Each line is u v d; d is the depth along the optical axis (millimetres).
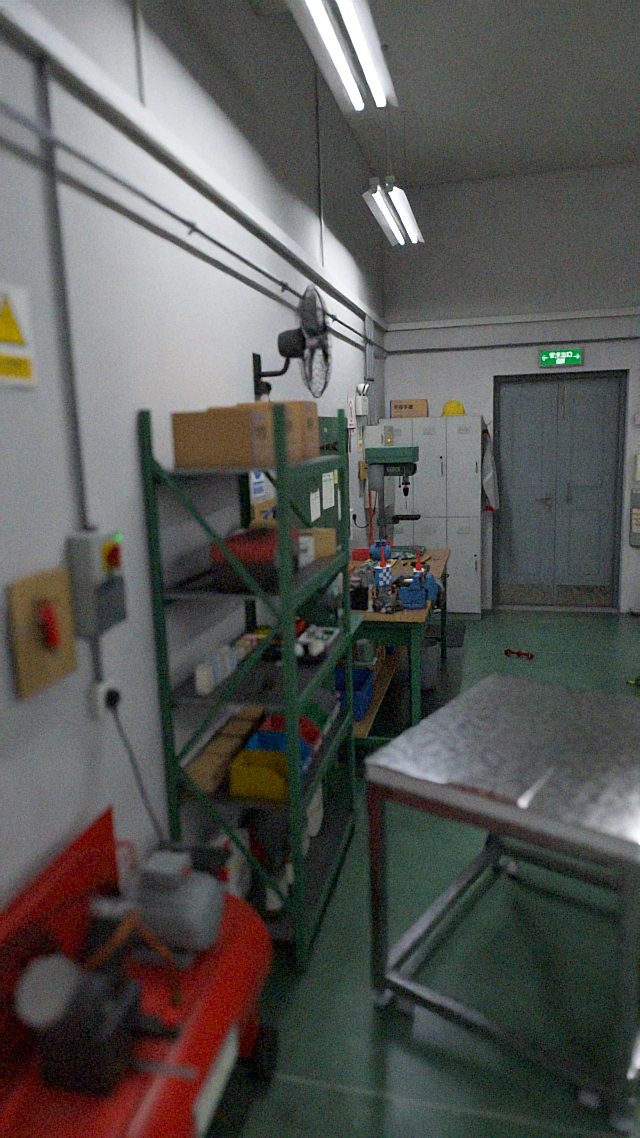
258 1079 1945
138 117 2079
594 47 4158
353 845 3085
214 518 2766
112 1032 1387
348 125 5109
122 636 2096
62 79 1787
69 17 1814
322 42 2497
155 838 2310
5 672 1599
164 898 1713
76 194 1850
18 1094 1400
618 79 4559
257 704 2257
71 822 1852
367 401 5652
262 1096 1934
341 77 2758
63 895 1681
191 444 2191
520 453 6811
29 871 1687
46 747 1747
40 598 1666
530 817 1809
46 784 1748
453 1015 2052
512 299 6415
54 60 1713
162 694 2316
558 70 4415
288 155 3682
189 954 1722
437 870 2891
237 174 2975
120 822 2094
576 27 3940
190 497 2549
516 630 6203
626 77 4536
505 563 7022
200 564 2640
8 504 1604
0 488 1578
